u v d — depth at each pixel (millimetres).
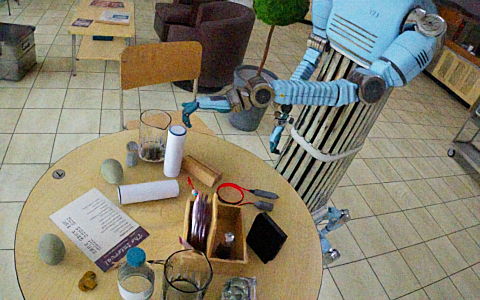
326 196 1531
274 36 4726
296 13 1931
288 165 1363
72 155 861
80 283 585
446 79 5201
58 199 734
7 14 3224
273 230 718
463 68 4989
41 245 576
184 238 685
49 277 579
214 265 674
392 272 1758
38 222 667
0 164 1608
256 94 786
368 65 1004
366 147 2825
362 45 966
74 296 567
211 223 682
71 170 818
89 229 695
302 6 1887
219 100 798
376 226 2042
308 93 826
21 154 1714
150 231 745
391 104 3870
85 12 2600
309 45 1307
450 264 1915
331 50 1126
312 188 1353
